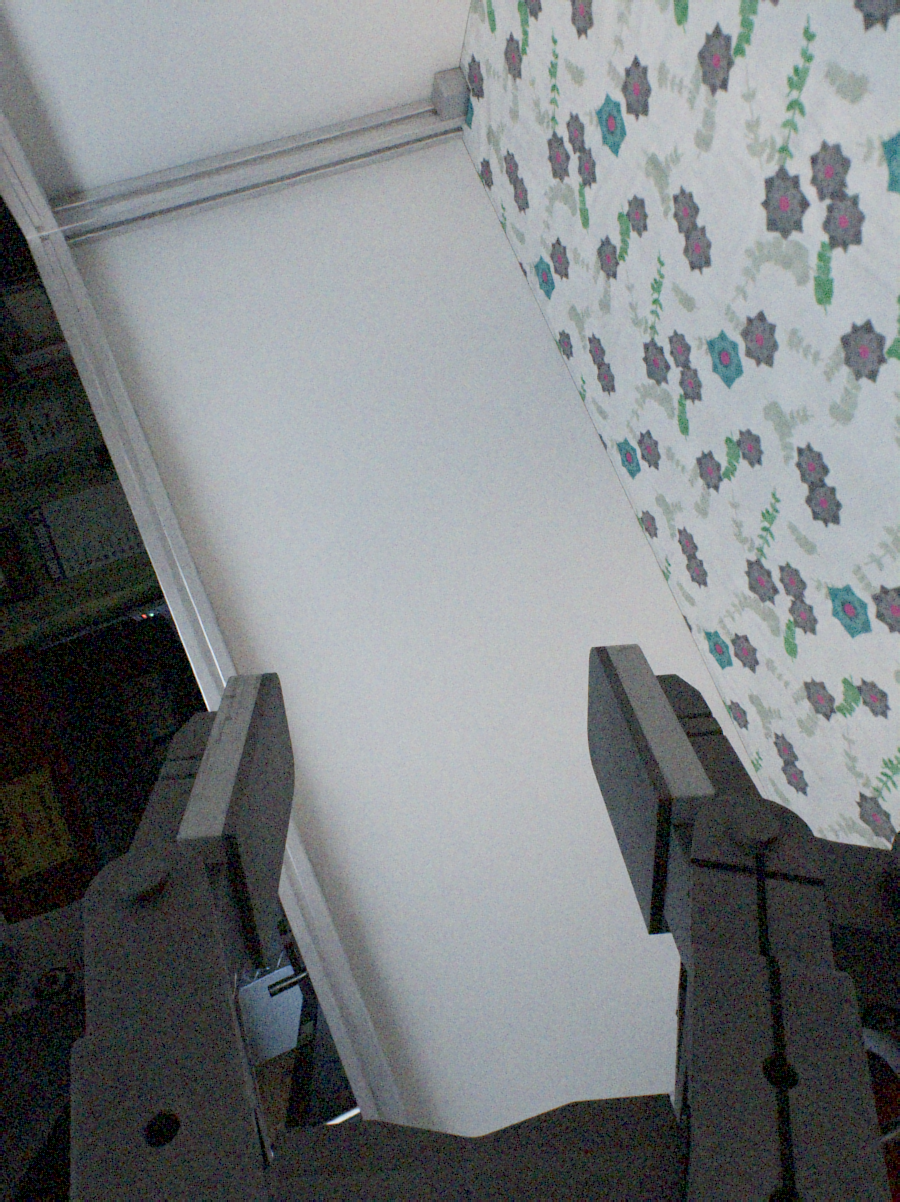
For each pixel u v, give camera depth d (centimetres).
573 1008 93.5
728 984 6.7
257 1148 5.8
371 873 93.4
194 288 103.6
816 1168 5.5
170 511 94.0
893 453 62.5
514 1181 6.1
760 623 88.1
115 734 536.5
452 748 97.1
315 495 100.7
